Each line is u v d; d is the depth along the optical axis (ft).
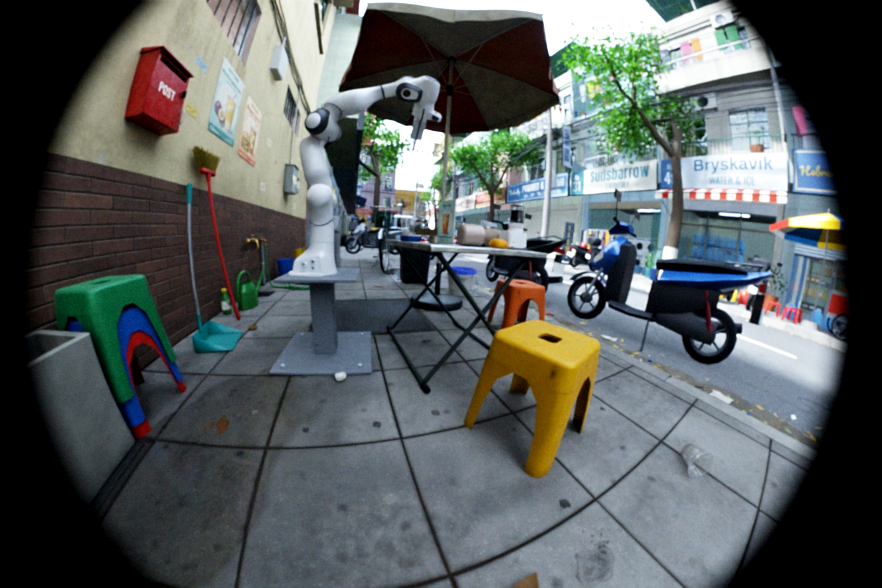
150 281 2.359
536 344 1.882
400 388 2.910
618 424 2.149
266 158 6.952
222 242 4.752
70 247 0.908
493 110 7.092
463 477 1.682
